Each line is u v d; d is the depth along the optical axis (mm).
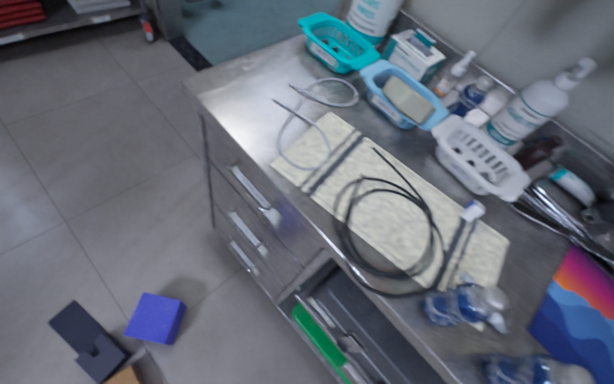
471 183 508
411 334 379
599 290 472
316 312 710
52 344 942
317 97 563
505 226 501
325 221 429
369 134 543
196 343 1029
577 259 495
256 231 752
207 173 790
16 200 1139
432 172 529
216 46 1869
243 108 507
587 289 468
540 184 577
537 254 485
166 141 1425
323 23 634
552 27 523
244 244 922
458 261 440
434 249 435
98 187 1235
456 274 428
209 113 488
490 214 508
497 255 461
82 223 1148
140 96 1531
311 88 573
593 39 493
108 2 1524
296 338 1107
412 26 679
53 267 1051
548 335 412
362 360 644
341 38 650
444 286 413
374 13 615
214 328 1065
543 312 429
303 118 521
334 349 890
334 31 698
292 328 1122
